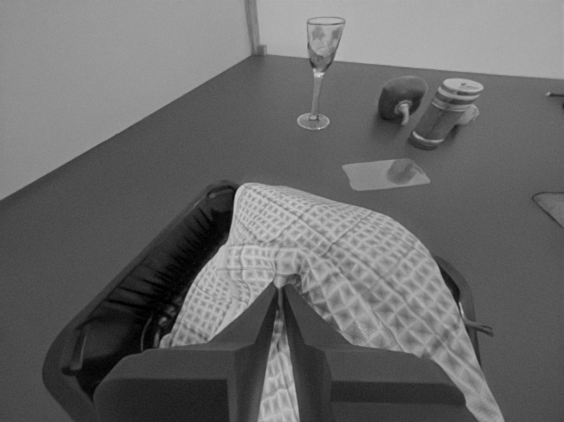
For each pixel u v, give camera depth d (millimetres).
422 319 98
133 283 146
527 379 148
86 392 104
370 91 482
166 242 162
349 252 125
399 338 97
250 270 122
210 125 399
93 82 333
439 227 233
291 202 167
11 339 174
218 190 198
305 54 661
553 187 268
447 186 274
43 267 215
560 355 157
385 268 111
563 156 307
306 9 574
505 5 438
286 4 583
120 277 140
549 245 215
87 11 302
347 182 285
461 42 503
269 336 88
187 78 496
